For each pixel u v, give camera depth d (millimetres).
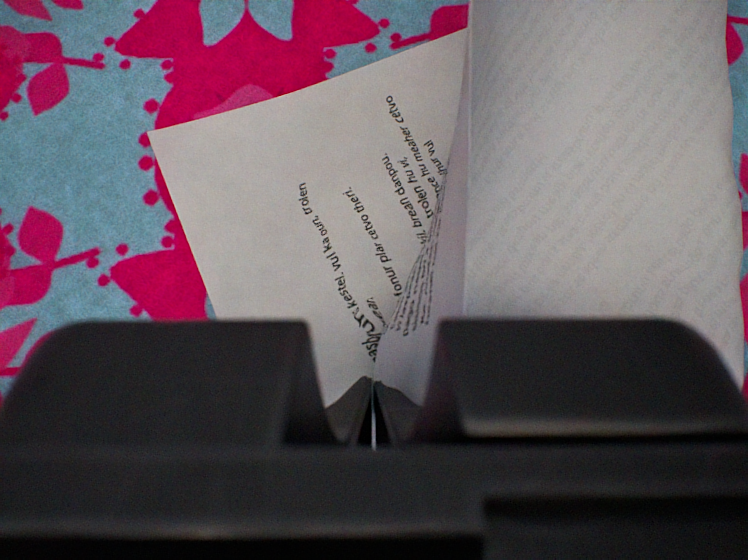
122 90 185
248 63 188
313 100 184
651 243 155
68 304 168
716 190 156
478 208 162
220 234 170
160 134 172
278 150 179
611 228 159
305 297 166
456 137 111
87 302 168
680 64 163
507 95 156
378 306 165
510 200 164
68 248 172
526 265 162
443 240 113
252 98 185
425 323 119
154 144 171
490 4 131
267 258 170
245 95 185
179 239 174
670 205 156
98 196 176
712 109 163
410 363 124
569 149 165
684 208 156
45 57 187
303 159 179
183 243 173
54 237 173
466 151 85
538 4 151
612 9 164
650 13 165
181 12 192
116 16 191
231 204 172
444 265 106
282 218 173
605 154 164
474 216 162
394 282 168
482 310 161
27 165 178
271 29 191
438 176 179
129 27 190
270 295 166
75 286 169
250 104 185
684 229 154
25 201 175
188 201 170
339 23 192
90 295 169
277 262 169
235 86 186
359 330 161
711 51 165
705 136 160
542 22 154
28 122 181
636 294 152
